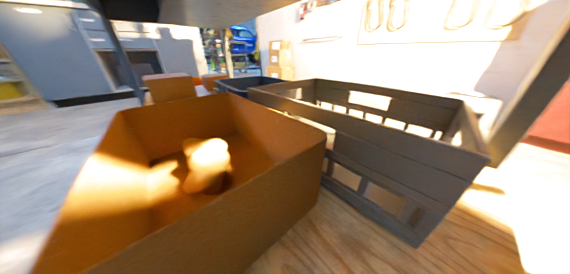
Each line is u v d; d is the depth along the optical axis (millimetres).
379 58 1664
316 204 254
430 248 190
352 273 169
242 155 373
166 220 220
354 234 209
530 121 281
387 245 195
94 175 139
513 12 937
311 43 2281
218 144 278
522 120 288
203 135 419
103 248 111
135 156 276
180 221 91
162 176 304
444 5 1160
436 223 160
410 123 387
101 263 69
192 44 2043
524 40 950
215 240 118
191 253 106
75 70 1452
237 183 290
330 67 2171
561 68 239
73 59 1420
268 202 151
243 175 310
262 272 170
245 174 313
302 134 240
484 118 1012
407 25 1375
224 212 114
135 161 264
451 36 1188
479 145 133
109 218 133
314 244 198
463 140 178
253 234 153
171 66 1975
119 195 167
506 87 1070
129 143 273
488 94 1148
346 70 2004
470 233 205
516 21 923
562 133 727
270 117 297
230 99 427
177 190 272
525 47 956
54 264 75
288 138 272
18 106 1346
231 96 419
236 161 352
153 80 766
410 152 158
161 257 91
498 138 320
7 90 1320
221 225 117
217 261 129
